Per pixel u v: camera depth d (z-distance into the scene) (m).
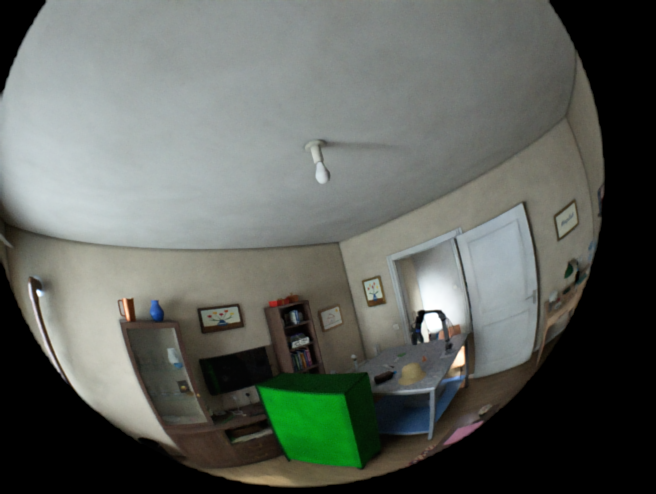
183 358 1.523
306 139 1.022
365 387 1.329
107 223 1.353
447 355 1.598
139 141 0.770
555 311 0.897
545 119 1.334
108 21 0.348
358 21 0.547
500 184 2.132
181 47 0.508
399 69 0.735
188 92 0.650
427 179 1.922
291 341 2.337
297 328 2.681
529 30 0.490
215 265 2.463
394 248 3.096
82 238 1.529
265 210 1.709
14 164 0.497
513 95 0.948
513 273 1.732
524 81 0.828
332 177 1.437
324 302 3.121
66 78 0.408
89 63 0.418
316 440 1.080
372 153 1.265
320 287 3.198
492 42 0.607
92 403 0.587
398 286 2.946
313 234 2.811
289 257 3.115
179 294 2.071
